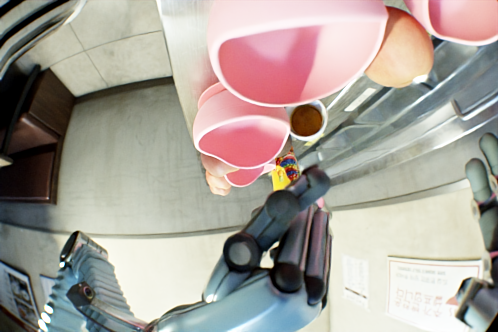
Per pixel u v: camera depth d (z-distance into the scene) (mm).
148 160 935
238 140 279
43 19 80
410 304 260
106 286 153
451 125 209
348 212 705
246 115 160
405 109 289
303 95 148
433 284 206
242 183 432
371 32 78
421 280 258
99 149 911
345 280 667
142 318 621
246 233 89
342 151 609
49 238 650
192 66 157
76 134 915
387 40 76
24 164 678
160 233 816
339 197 771
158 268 752
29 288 417
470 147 166
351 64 114
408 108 295
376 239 516
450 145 230
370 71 110
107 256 267
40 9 64
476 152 147
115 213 808
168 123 1026
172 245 807
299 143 439
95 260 189
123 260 731
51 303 112
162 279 734
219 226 871
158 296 693
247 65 142
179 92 191
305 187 84
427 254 272
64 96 853
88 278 148
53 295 126
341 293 678
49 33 114
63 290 140
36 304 391
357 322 492
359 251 606
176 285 734
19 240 546
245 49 134
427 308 185
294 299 64
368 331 399
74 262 184
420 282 259
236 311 67
